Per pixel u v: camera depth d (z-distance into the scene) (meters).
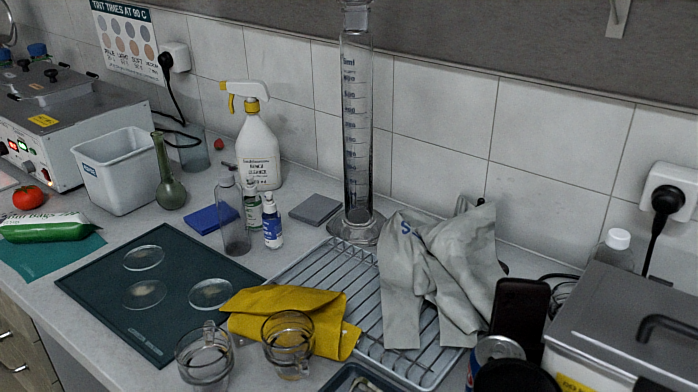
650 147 0.738
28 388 1.550
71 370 1.302
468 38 0.852
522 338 0.670
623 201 0.794
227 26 1.190
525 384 0.503
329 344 0.714
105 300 0.846
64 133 1.090
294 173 1.202
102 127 1.151
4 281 0.899
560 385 0.524
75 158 1.125
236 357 0.744
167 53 1.300
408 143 1.006
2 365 1.386
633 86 0.730
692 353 0.484
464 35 0.854
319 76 1.078
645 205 0.734
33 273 0.914
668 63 0.692
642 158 0.751
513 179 0.896
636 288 0.560
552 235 0.894
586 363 0.492
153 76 1.470
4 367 1.381
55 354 1.253
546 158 0.843
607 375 0.483
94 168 1.017
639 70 0.717
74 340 0.779
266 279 0.877
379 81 0.987
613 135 0.763
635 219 0.794
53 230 0.964
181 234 0.996
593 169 0.802
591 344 0.498
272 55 1.138
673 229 0.765
